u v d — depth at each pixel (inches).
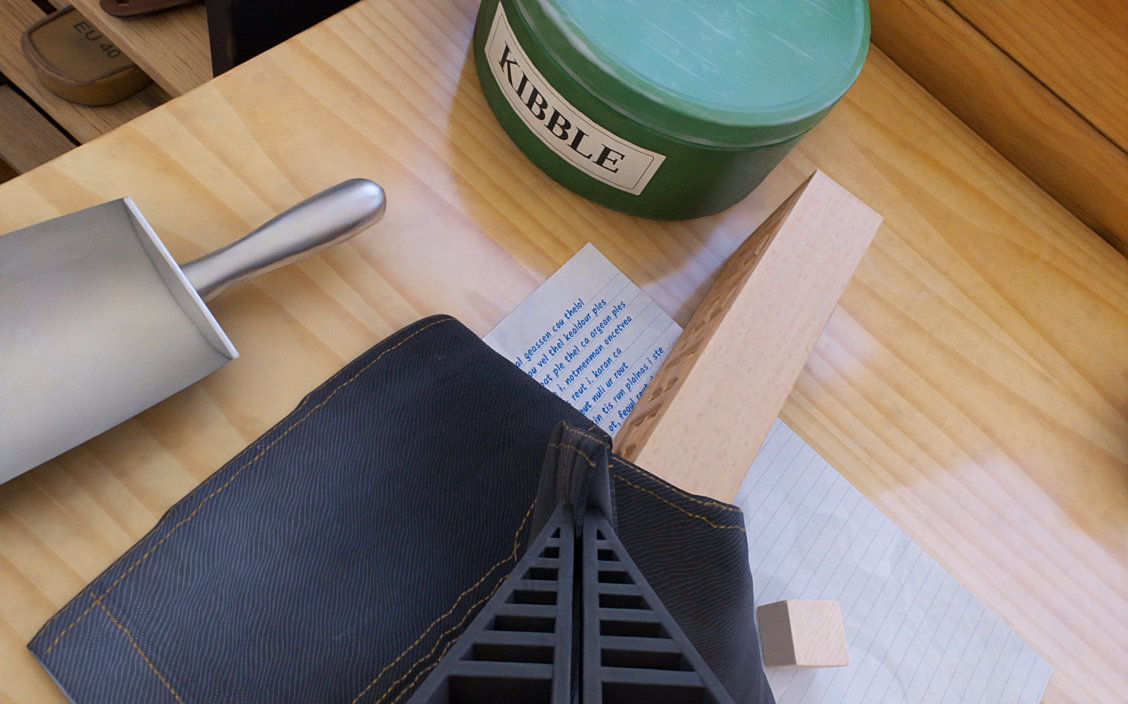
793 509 15.86
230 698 11.74
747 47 15.65
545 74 15.36
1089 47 19.55
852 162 20.23
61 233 12.42
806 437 16.65
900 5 21.39
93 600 11.74
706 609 11.02
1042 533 17.51
